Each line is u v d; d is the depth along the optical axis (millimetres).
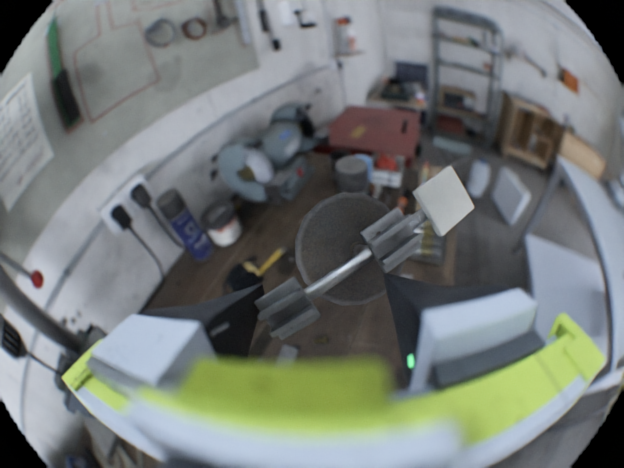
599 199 444
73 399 116
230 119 649
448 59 1997
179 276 560
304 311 104
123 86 289
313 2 752
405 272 477
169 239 567
